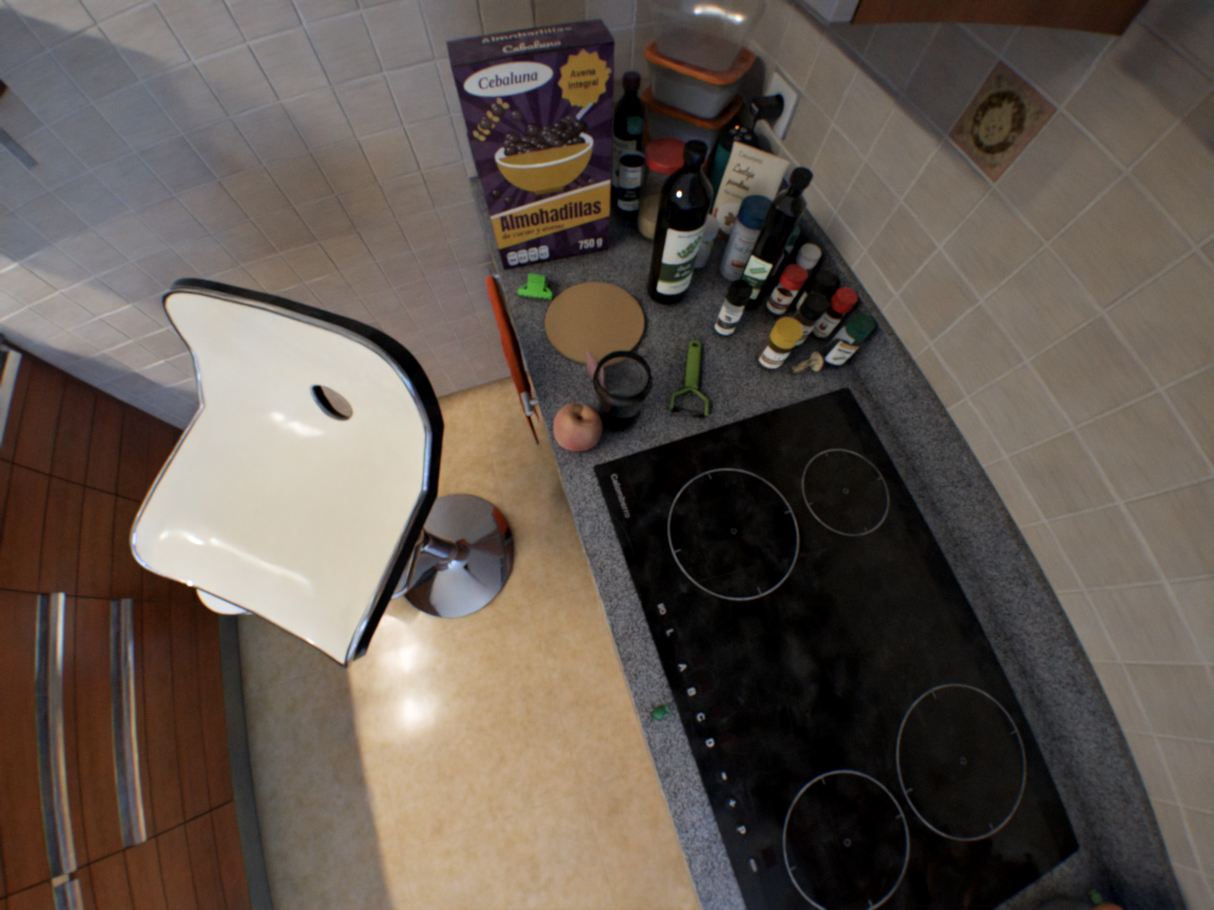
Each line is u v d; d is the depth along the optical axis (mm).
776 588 621
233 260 914
